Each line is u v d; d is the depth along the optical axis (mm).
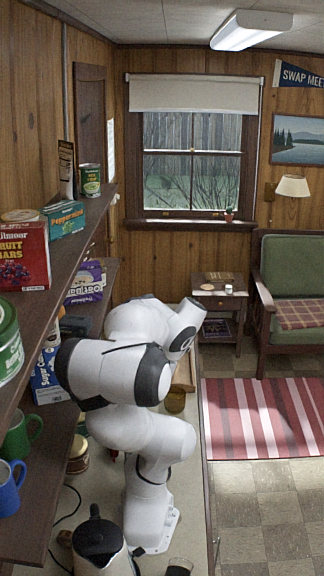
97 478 1308
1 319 632
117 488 1275
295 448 2565
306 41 2255
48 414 1010
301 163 3333
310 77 3064
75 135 1874
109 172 2990
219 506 2192
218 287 3331
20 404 1036
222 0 1257
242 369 3329
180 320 1156
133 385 742
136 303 881
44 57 1345
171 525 1113
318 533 1989
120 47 2971
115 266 1808
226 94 3104
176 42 2847
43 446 914
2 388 606
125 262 3712
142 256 3689
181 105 3143
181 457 989
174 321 1147
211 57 3025
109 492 1259
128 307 845
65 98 1631
